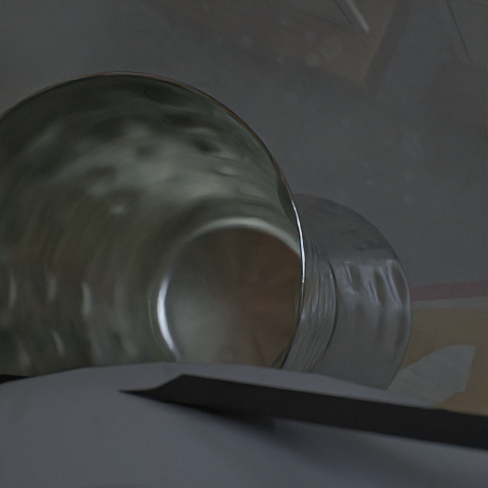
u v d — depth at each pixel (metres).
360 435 0.081
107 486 0.071
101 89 0.145
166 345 0.194
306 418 0.072
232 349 0.192
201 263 0.195
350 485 0.073
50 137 0.153
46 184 0.161
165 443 0.076
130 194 0.177
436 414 0.070
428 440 0.065
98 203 0.174
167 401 0.083
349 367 0.199
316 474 0.074
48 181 0.161
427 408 0.072
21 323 0.163
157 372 0.089
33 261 0.166
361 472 0.075
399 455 0.079
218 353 0.193
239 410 0.076
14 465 0.075
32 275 0.166
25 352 0.160
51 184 0.162
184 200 0.187
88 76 0.142
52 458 0.075
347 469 0.075
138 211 0.183
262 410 0.075
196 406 0.082
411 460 0.079
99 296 0.183
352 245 0.204
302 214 0.153
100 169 0.167
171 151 0.167
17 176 0.156
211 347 0.193
